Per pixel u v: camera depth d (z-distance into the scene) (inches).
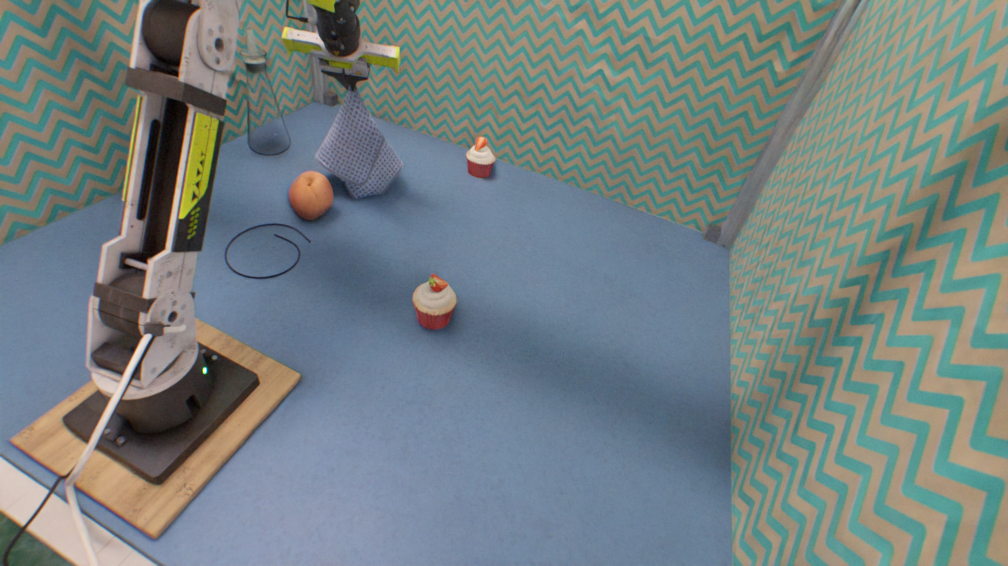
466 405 23.89
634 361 27.76
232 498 19.00
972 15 16.74
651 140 37.46
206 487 19.17
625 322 30.15
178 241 17.77
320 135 42.86
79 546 17.21
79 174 29.97
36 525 17.51
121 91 30.66
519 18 36.56
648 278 33.95
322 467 20.47
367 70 29.96
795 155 30.18
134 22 30.06
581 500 21.04
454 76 41.50
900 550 11.84
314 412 22.37
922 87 18.29
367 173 35.14
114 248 17.58
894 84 20.57
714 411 25.83
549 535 19.71
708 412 25.72
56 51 26.85
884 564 12.18
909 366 13.72
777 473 18.83
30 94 26.39
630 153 38.74
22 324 23.66
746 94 32.99
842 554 13.76
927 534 11.25
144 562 17.11
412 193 37.80
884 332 15.34
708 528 20.89
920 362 13.35
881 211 18.01
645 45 33.96
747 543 19.24
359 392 23.55
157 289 17.52
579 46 35.86
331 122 45.11
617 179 40.45
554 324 29.11
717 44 32.10
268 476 19.85
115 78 30.09
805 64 30.70
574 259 34.36
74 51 27.63
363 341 25.98
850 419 15.50
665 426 24.64
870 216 18.66
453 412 23.48
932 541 11.06
